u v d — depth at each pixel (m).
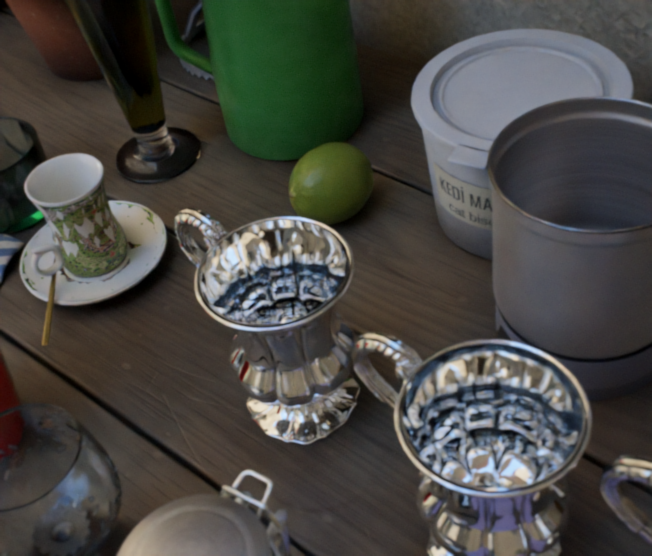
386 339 0.484
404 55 0.930
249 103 0.782
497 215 0.555
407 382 0.482
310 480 0.590
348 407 0.621
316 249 0.582
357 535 0.560
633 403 0.601
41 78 0.960
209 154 0.838
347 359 0.583
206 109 0.887
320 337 0.559
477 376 0.502
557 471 0.437
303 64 0.756
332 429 0.612
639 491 0.558
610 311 0.545
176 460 0.627
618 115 0.584
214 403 0.642
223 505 0.394
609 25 0.759
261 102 0.777
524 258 0.544
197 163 0.831
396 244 0.728
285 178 0.802
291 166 0.812
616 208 0.631
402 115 0.844
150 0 1.047
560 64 0.683
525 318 0.577
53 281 0.723
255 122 0.794
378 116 0.847
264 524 0.585
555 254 0.525
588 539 0.541
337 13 0.750
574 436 0.460
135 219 0.774
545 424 0.490
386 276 0.705
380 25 0.926
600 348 0.567
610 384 0.593
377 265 0.715
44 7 0.873
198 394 0.649
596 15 0.761
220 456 0.611
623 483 0.563
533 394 0.495
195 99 0.901
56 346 0.698
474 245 0.698
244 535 0.383
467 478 0.540
